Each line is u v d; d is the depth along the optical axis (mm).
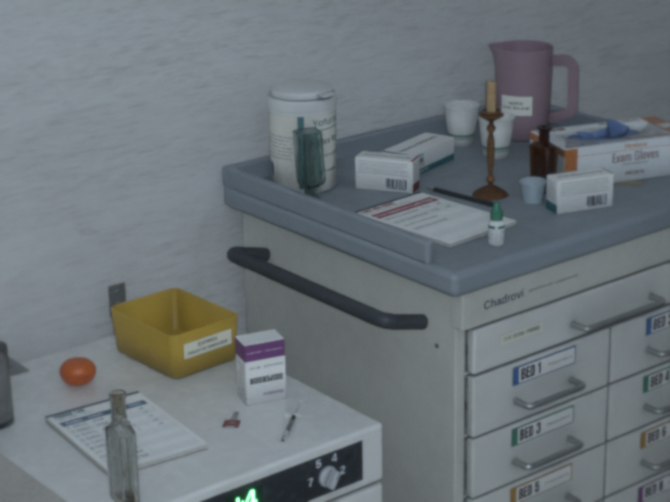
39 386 2425
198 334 2433
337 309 2582
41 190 2542
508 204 2580
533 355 2462
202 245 2768
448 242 2390
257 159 2734
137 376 2452
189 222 2738
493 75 3103
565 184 2516
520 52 2860
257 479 2161
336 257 2552
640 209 2543
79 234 2607
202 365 2457
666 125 2748
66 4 2486
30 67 2475
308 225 2540
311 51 2810
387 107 2953
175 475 2146
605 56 3290
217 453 2205
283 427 2277
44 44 2480
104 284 2662
